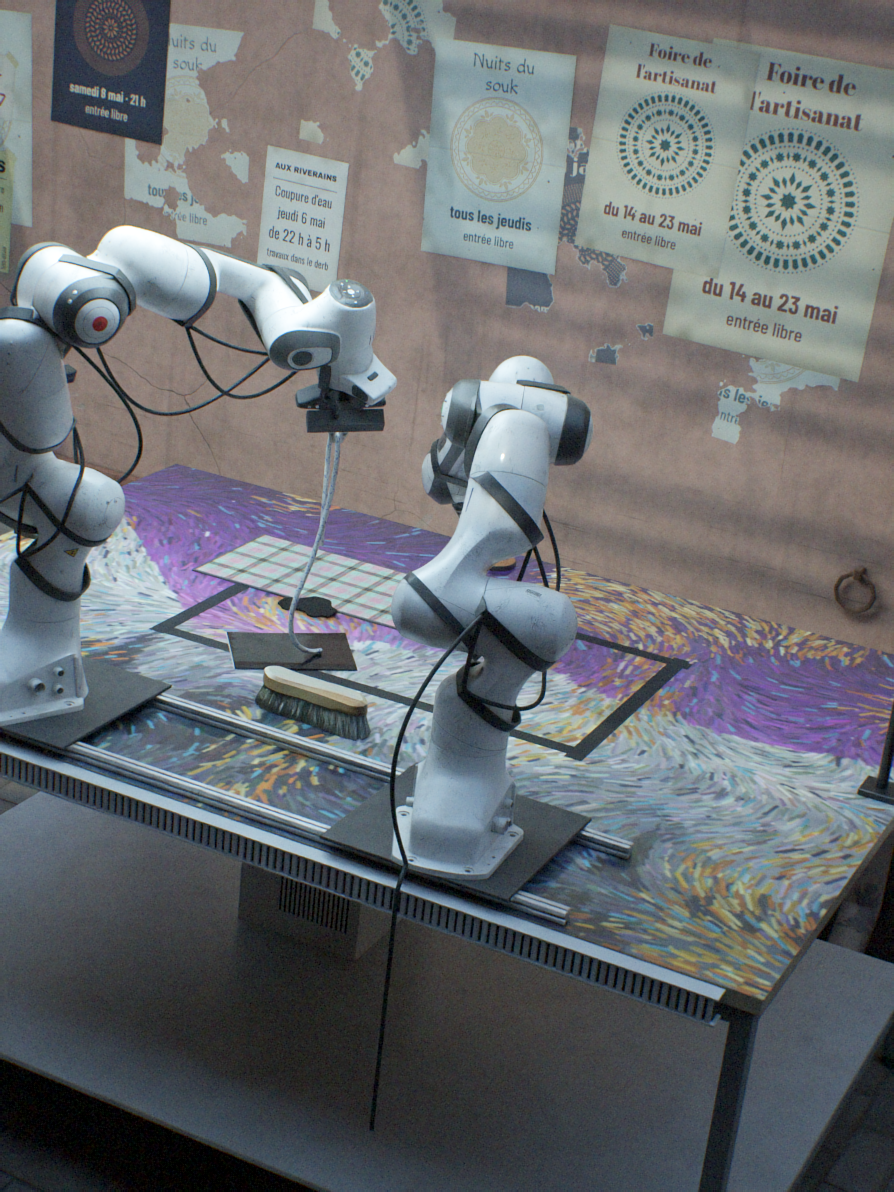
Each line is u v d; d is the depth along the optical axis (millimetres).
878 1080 3975
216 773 3086
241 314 4691
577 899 2838
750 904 2872
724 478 4223
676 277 4145
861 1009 3779
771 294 4058
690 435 4233
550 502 4440
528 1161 3263
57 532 3047
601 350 4275
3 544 3881
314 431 3291
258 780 3078
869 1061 3687
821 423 4086
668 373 4216
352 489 4682
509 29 4166
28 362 2926
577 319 4281
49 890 3894
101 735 3168
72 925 3786
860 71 3845
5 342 2915
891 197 3886
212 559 3902
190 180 4652
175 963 3700
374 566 3951
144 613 3635
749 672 3651
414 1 4251
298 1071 3429
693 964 2707
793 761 3323
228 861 4062
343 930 3756
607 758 3266
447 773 2854
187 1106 3311
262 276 3198
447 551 2812
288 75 4449
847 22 3831
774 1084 3528
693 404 4209
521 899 2785
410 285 4453
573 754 3267
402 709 3364
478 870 2816
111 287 2890
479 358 4422
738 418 4169
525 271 4307
